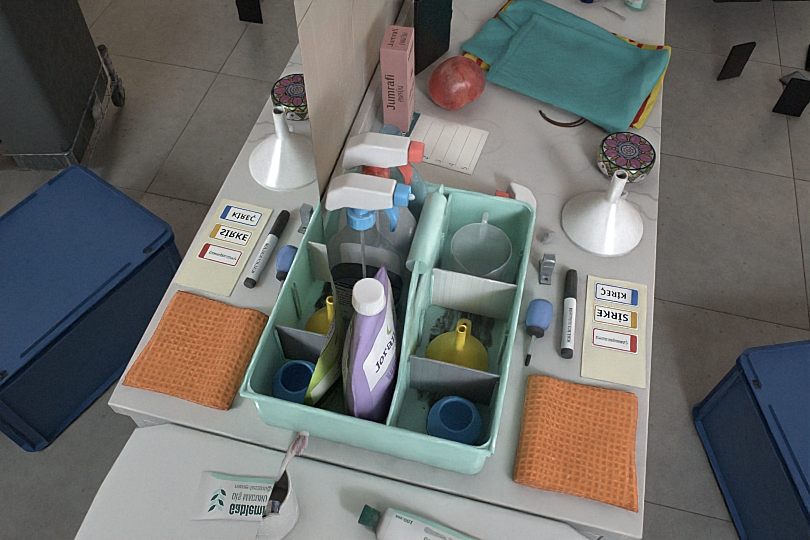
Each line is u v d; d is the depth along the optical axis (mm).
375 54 1156
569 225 1028
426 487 822
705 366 1866
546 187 1088
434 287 918
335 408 867
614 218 995
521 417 866
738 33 2714
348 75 1014
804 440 1415
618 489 804
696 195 2219
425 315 942
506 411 871
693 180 2257
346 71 998
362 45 1057
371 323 704
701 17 2770
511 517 795
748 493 1572
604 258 1010
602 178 1101
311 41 816
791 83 2341
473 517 795
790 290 2012
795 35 2714
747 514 1585
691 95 2497
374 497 806
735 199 2212
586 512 799
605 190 1086
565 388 877
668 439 1745
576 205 1035
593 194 1029
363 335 699
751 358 1524
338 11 897
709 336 1920
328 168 1013
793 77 2556
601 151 1081
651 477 1689
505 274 987
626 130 1164
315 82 865
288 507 717
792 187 2246
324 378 810
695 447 1734
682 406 1798
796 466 1382
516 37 1271
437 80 1137
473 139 1145
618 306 961
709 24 2744
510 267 995
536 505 803
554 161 1120
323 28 851
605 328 940
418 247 725
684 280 2027
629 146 1086
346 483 815
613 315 951
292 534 781
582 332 938
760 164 2303
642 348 923
